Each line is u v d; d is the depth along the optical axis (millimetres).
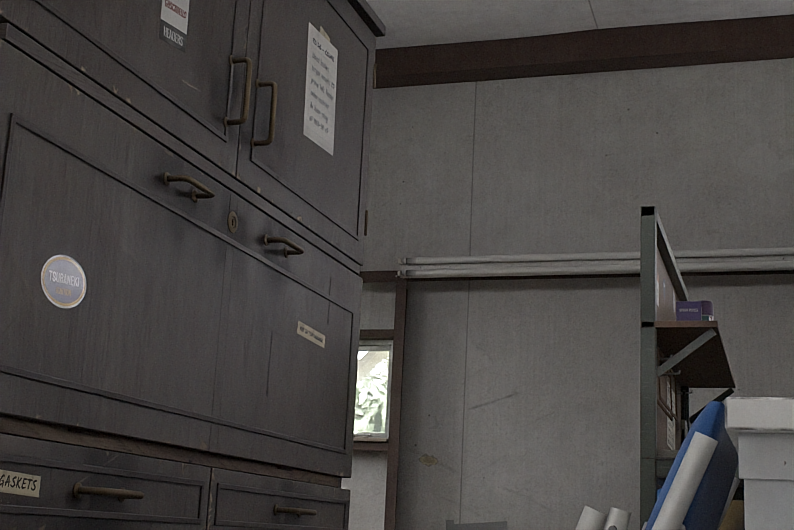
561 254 6620
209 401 1644
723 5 6615
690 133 6892
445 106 7427
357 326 2226
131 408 1446
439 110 7432
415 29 7130
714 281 6668
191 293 1601
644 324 3155
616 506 6536
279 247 1887
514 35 7124
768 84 6827
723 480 1313
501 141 7254
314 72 2048
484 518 6739
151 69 1513
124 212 1442
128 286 1447
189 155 1606
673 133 6923
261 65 1839
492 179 7213
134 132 1468
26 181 1255
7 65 1229
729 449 1272
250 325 1777
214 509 1650
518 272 6684
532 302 6965
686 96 6956
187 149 1601
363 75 2294
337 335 2125
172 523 1536
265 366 1825
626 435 6609
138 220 1473
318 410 2029
